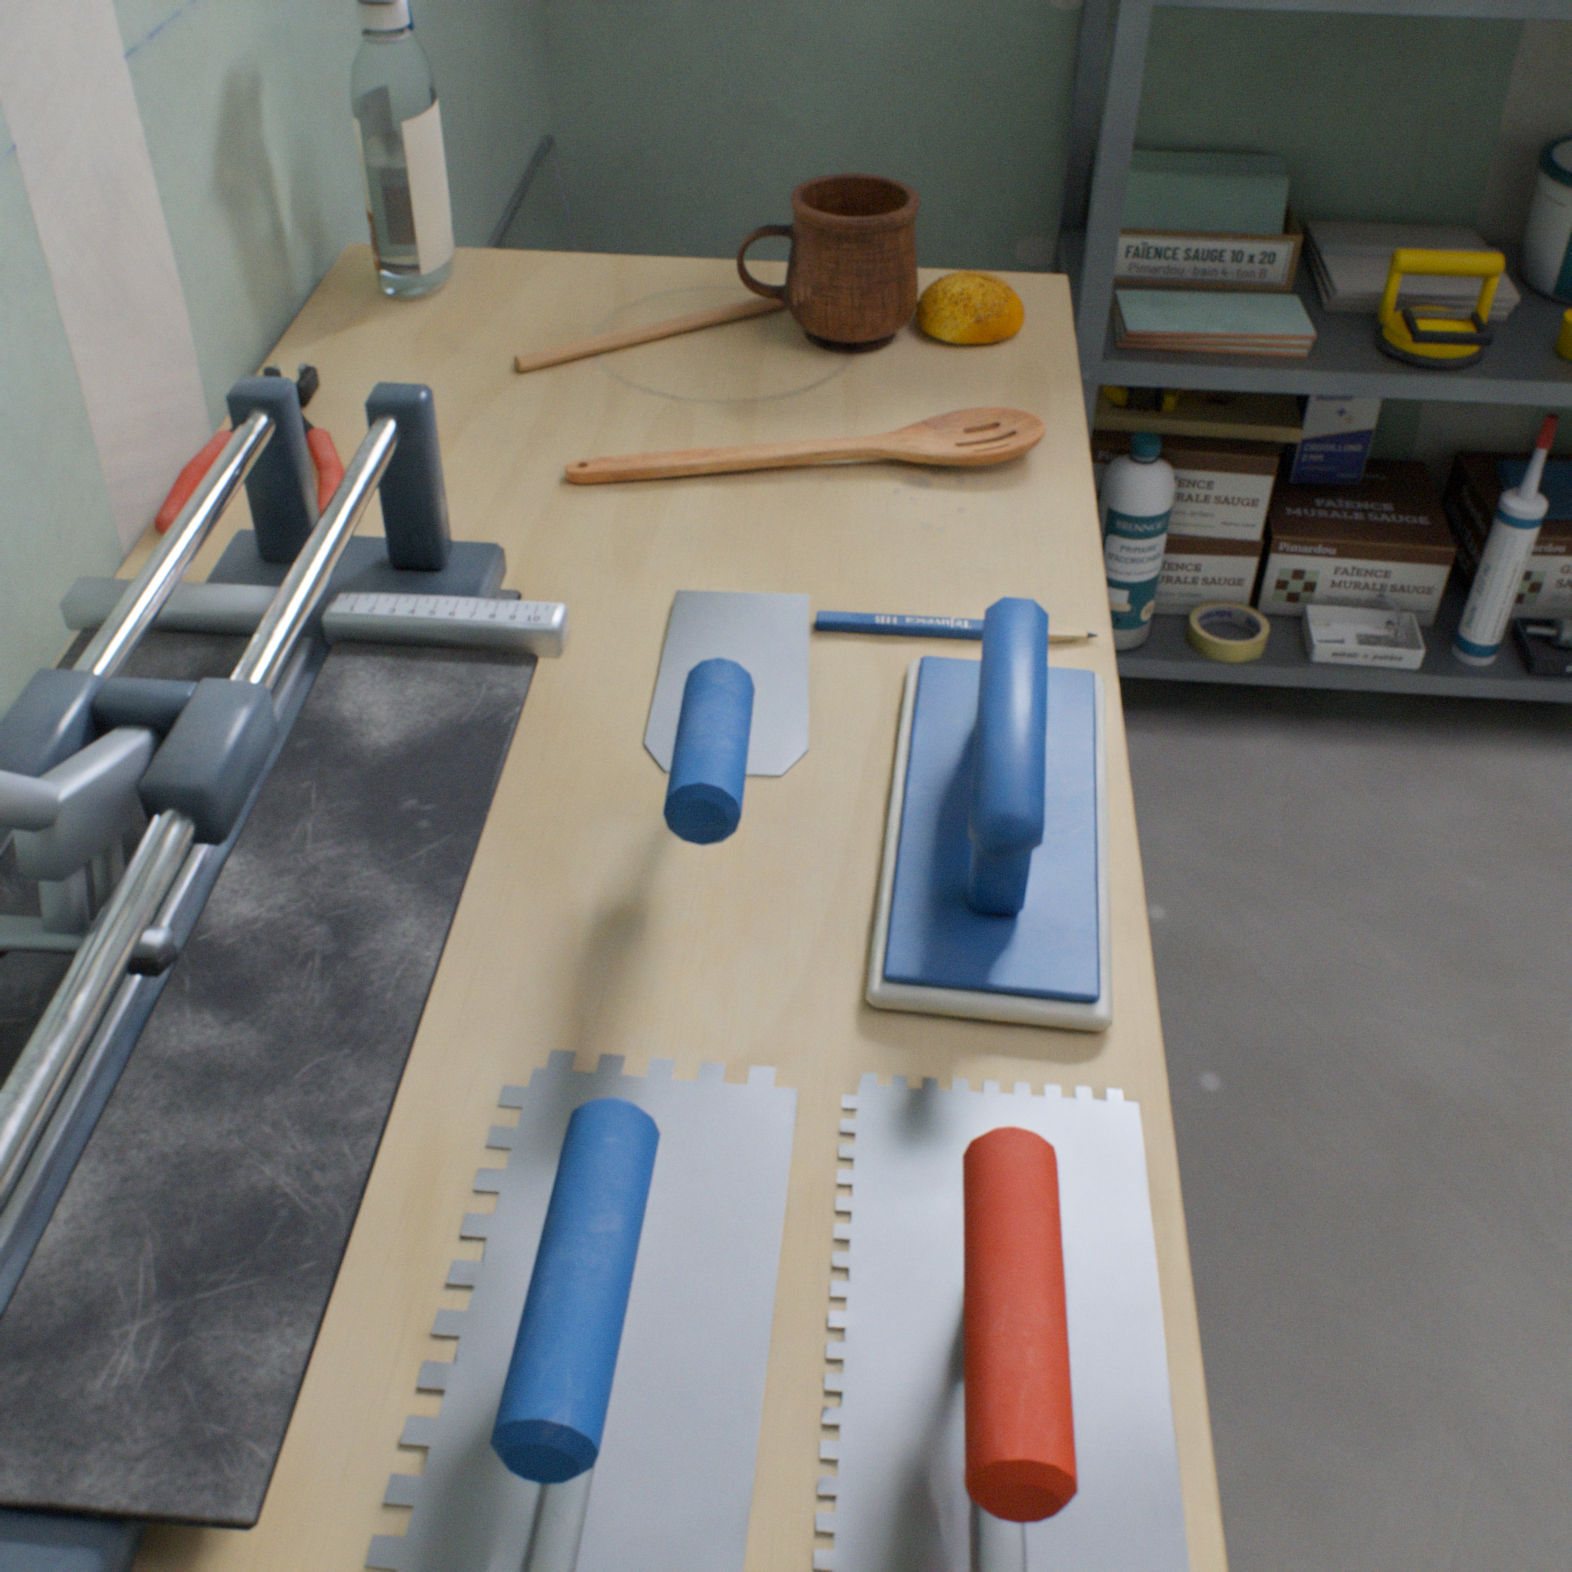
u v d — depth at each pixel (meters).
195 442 1.062
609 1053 0.676
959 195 2.076
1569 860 1.940
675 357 1.155
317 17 1.234
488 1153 0.638
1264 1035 1.728
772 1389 0.565
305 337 1.172
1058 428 1.084
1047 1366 0.493
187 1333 0.540
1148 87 1.978
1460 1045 1.721
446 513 0.890
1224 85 1.970
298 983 0.657
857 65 1.988
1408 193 2.032
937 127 2.026
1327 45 1.933
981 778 0.695
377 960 0.667
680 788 0.673
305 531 0.885
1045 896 0.725
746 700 0.735
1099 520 1.957
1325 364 1.789
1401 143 1.996
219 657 0.822
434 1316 0.584
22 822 0.553
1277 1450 1.381
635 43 1.993
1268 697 2.173
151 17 0.967
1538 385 1.768
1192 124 2.001
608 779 0.808
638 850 0.770
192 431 1.056
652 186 2.100
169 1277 0.555
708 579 0.943
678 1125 0.648
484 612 0.833
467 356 1.152
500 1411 0.485
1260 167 1.958
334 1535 0.525
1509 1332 1.468
